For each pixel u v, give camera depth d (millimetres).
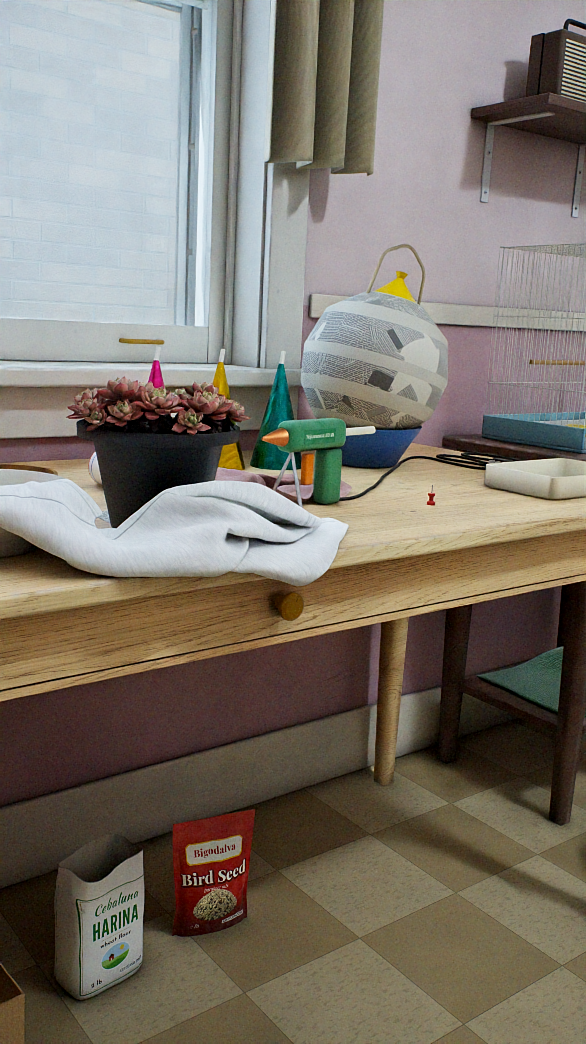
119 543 937
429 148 1918
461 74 1932
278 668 1939
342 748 2079
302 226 1741
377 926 1581
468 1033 1355
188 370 1603
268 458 1530
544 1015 1398
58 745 1662
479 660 2335
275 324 1746
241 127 1735
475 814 1961
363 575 1100
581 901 1681
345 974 1462
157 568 859
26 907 1588
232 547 916
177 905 1523
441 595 1190
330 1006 1393
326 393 1536
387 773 2063
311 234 1781
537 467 1541
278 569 935
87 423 973
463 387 2113
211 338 1808
